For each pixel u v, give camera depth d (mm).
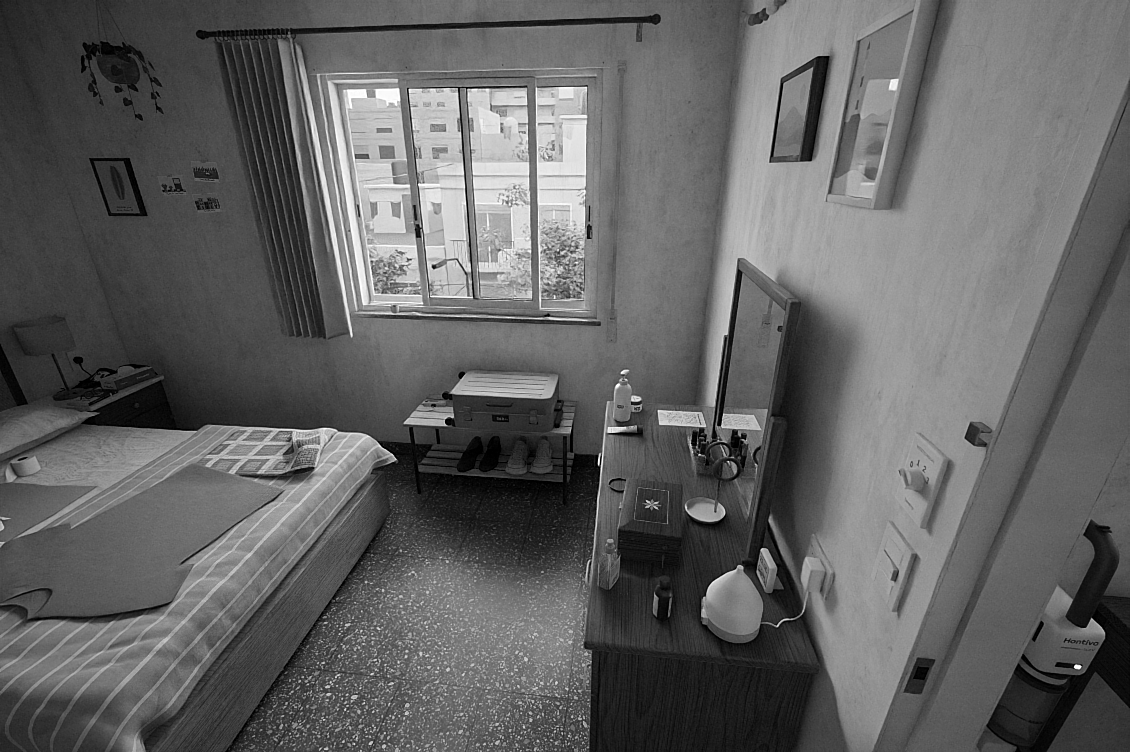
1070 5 515
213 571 1582
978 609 668
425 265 2807
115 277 3027
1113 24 468
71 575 1563
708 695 1091
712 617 1059
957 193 678
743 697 1080
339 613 2104
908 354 776
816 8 1243
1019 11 584
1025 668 1011
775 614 1118
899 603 769
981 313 622
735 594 1029
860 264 948
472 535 2551
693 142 2373
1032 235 550
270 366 3139
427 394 3081
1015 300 569
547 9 2225
